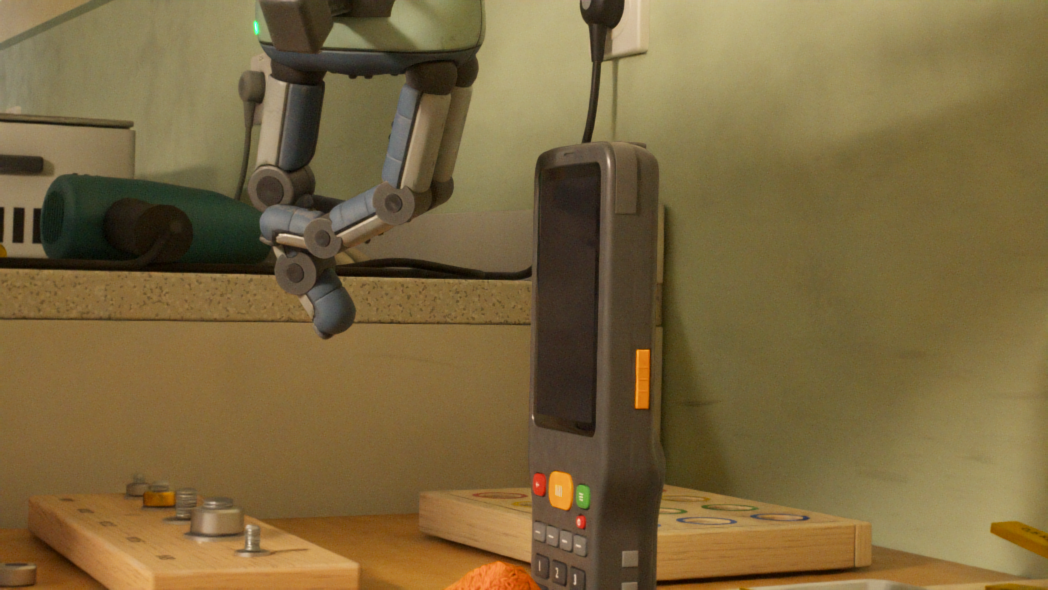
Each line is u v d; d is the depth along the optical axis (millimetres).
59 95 3192
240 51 2374
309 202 769
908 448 1196
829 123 1284
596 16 1512
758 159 1357
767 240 1342
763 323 1342
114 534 994
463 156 1789
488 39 1753
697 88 1432
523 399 1397
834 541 1081
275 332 1311
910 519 1191
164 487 1103
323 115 2113
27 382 1233
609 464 679
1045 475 1087
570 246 712
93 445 1251
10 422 1227
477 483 1377
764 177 1349
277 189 761
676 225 1450
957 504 1153
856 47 1261
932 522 1172
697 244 1423
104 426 1255
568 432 707
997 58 1138
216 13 2465
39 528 1124
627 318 684
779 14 1341
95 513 1079
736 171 1381
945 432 1165
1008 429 1116
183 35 2588
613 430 680
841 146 1271
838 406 1261
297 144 758
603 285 683
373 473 1341
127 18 2841
